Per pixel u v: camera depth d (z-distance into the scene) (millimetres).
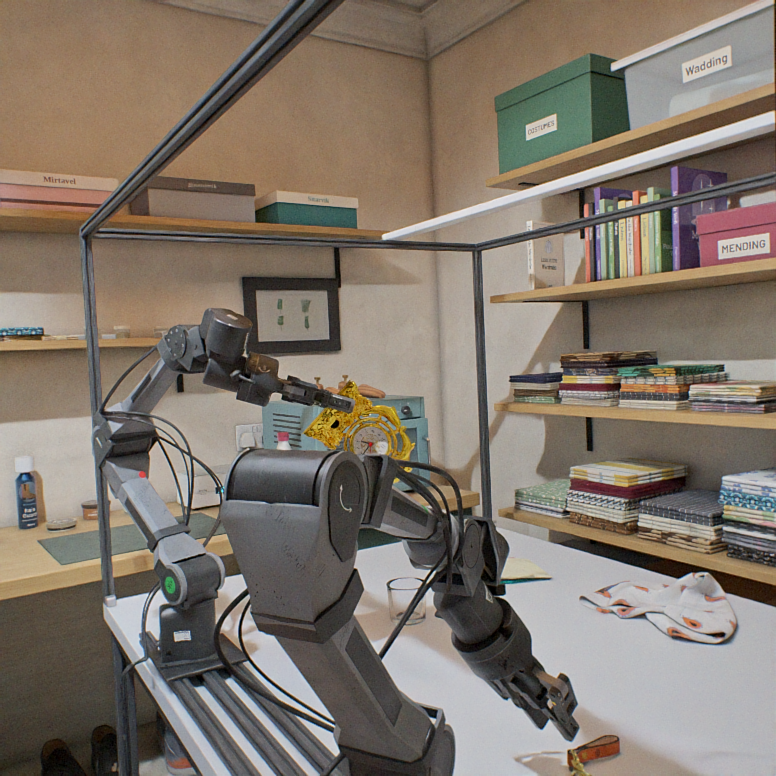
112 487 1267
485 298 2694
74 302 2209
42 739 2169
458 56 2735
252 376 1075
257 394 1083
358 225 2734
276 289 2541
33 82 2143
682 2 1962
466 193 2746
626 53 2118
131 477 1265
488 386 2711
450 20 2703
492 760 891
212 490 2244
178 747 2042
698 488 2011
